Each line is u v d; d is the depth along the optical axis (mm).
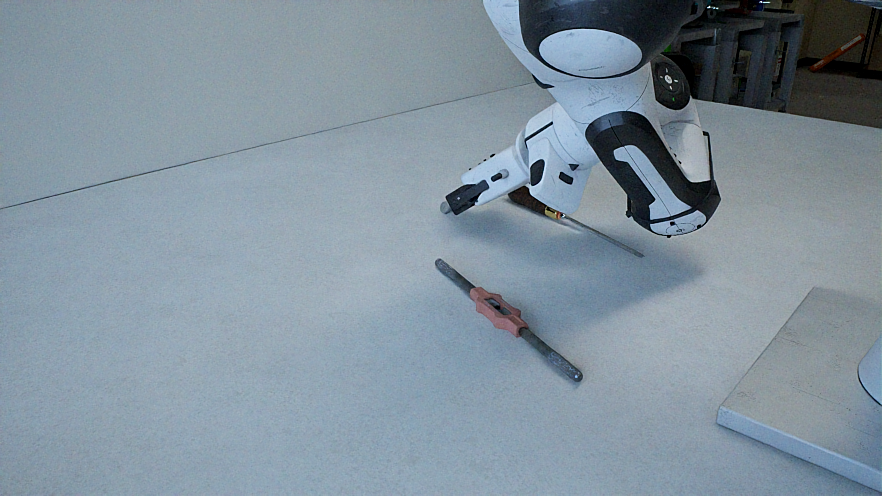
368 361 641
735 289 782
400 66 1563
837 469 499
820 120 1591
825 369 599
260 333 685
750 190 1109
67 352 648
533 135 805
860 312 696
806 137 1439
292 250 873
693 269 831
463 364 637
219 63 1216
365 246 887
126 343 664
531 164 804
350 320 711
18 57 968
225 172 1174
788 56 4976
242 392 594
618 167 681
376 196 1065
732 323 710
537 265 838
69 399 580
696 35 3576
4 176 997
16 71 971
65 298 748
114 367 626
